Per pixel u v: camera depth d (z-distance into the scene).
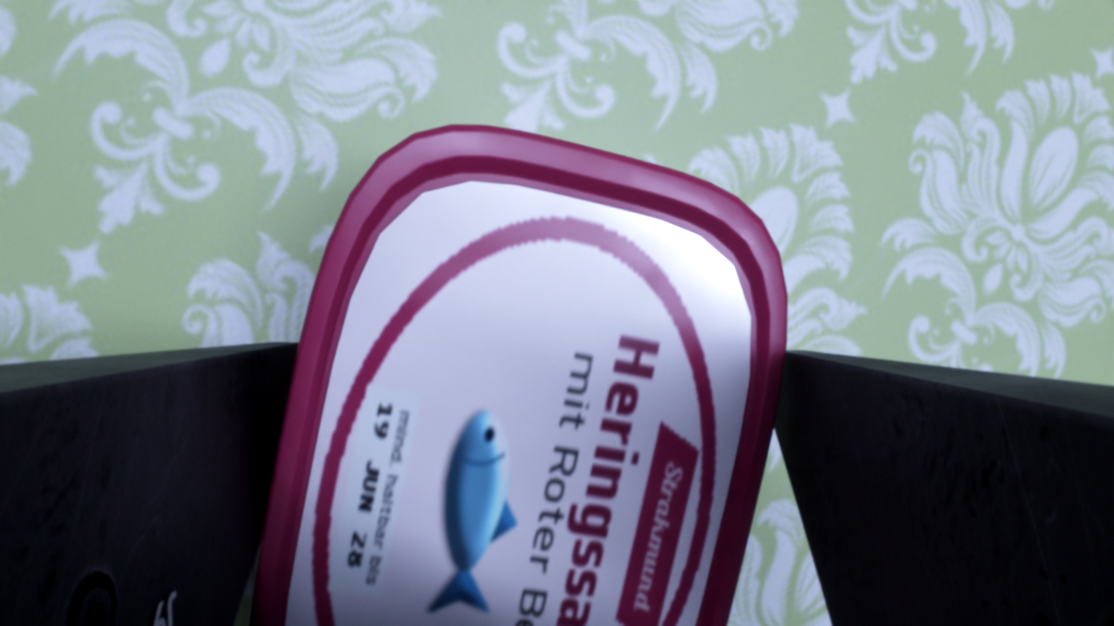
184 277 0.154
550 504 0.122
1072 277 0.193
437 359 0.117
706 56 0.171
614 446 0.123
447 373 0.118
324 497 0.115
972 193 0.186
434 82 0.161
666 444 0.125
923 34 0.181
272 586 0.113
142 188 0.152
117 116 0.150
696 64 0.171
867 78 0.179
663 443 0.125
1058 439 0.058
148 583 0.079
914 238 0.184
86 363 0.082
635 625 0.126
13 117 0.146
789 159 0.176
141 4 0.149
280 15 0.154
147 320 0.153
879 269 0.182
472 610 0.121
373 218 0.114
